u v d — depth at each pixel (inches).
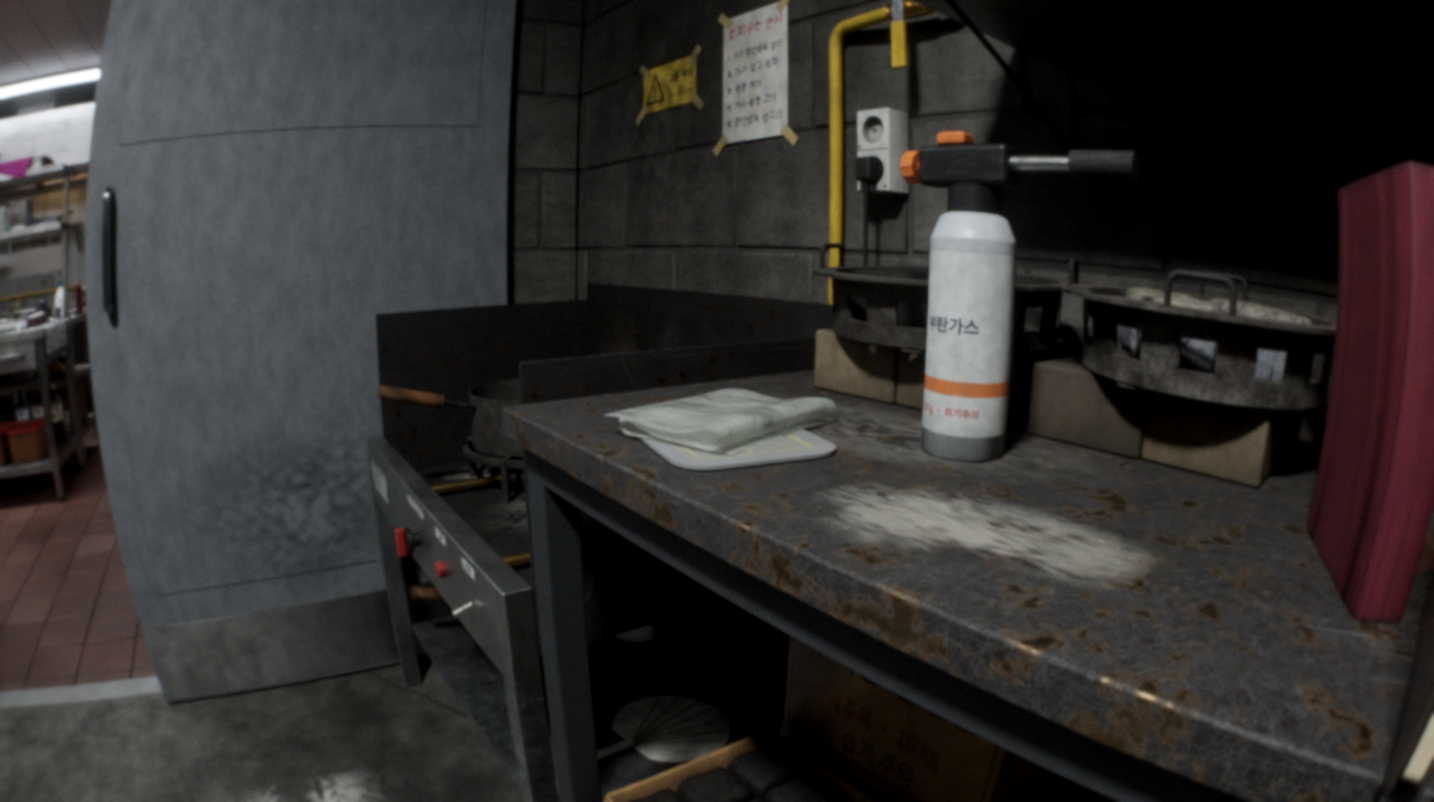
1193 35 24.08
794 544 15.26
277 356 55.26
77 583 69.14
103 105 40.36
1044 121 29.93
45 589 65.07
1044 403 23.74
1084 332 22.86
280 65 49.98
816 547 15.10
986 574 13.52
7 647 49.52
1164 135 27.22
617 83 64.25
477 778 51.00
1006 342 20.60
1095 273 31.57
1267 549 13.36
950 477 19.76
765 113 48.52
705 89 53.63
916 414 27.58
